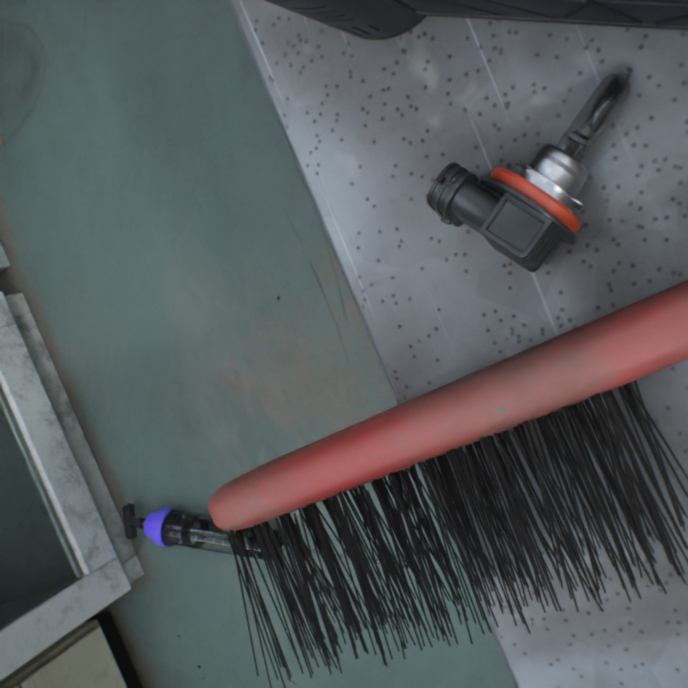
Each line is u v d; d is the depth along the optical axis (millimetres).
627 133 213
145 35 1312
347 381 1284
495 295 240
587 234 224
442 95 234
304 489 237
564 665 257
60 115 1432
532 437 207
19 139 1490
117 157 1395
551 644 257
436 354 253
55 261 1518
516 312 238
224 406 1410
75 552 1439
